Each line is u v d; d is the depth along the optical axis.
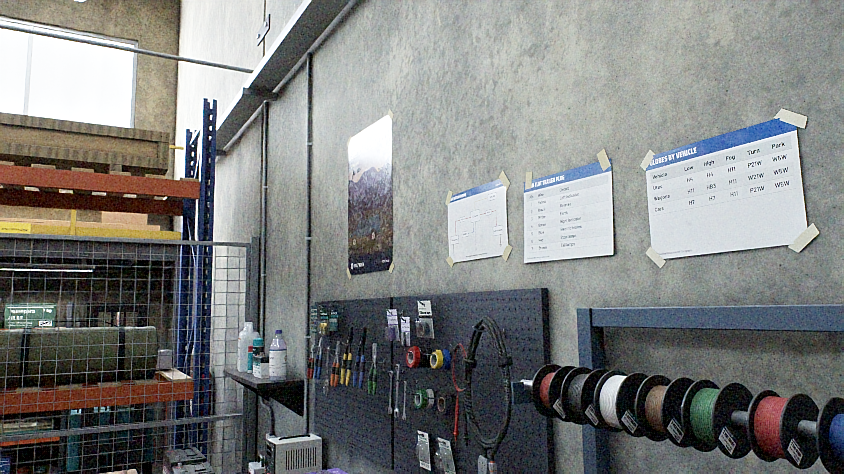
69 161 3.681
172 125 8.089
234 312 4.434
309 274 3.004
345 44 2.723
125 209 4.441
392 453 2.091
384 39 2.357
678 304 1.137
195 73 6.729
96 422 6.277
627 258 1.250
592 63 1.365
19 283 7.041
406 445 1.996
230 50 5.042
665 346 1.158
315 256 2.938
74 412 6.280
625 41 1.283
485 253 1.688
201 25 6.512
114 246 5.969
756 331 1.004
